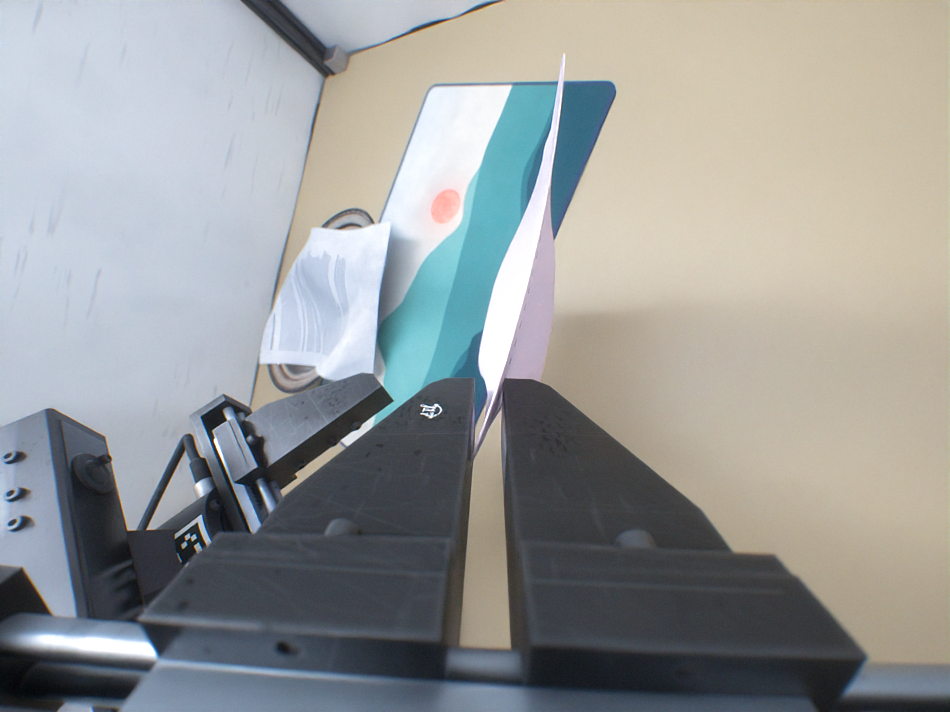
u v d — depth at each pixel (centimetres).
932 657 21.2
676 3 33.2
